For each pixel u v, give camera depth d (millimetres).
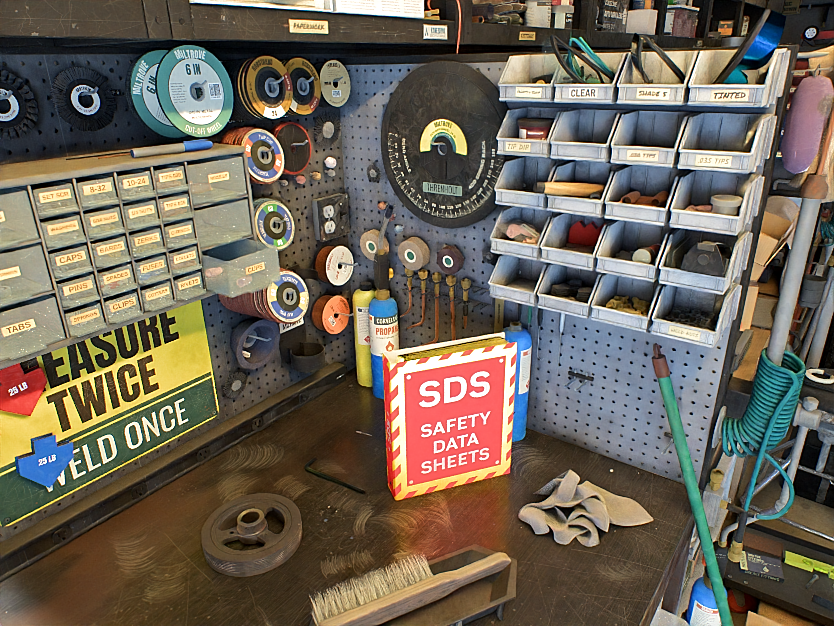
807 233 984
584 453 1354
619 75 981
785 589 1991
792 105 926
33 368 1035
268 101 1156
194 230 1055
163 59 998
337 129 1494
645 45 2224
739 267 1034
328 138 1451
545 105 1170
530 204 1125
